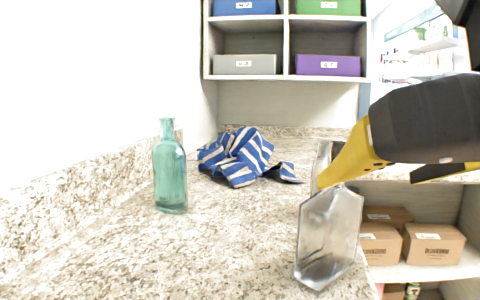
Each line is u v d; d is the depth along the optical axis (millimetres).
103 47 539
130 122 661
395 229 1094
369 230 1101
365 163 132
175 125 923
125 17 602
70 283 314
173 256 392
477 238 1062
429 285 1372
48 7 382
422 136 99
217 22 1107
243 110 1400
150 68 739
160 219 507
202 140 1204
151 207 558
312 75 1064
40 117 397
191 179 736
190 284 333
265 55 1080
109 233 448
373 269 1023
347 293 309
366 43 1001
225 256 395
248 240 440
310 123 1354
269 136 1370
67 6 423
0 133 324
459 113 93
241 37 1327
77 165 458
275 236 451
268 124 1391
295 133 1351
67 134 460
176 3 863
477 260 966
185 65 978
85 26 478
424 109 100
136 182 649
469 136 90
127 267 360
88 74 503
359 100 1282
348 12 996
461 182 791
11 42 324
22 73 353
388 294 1150
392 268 1017
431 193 1290
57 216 407
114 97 592
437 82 100
